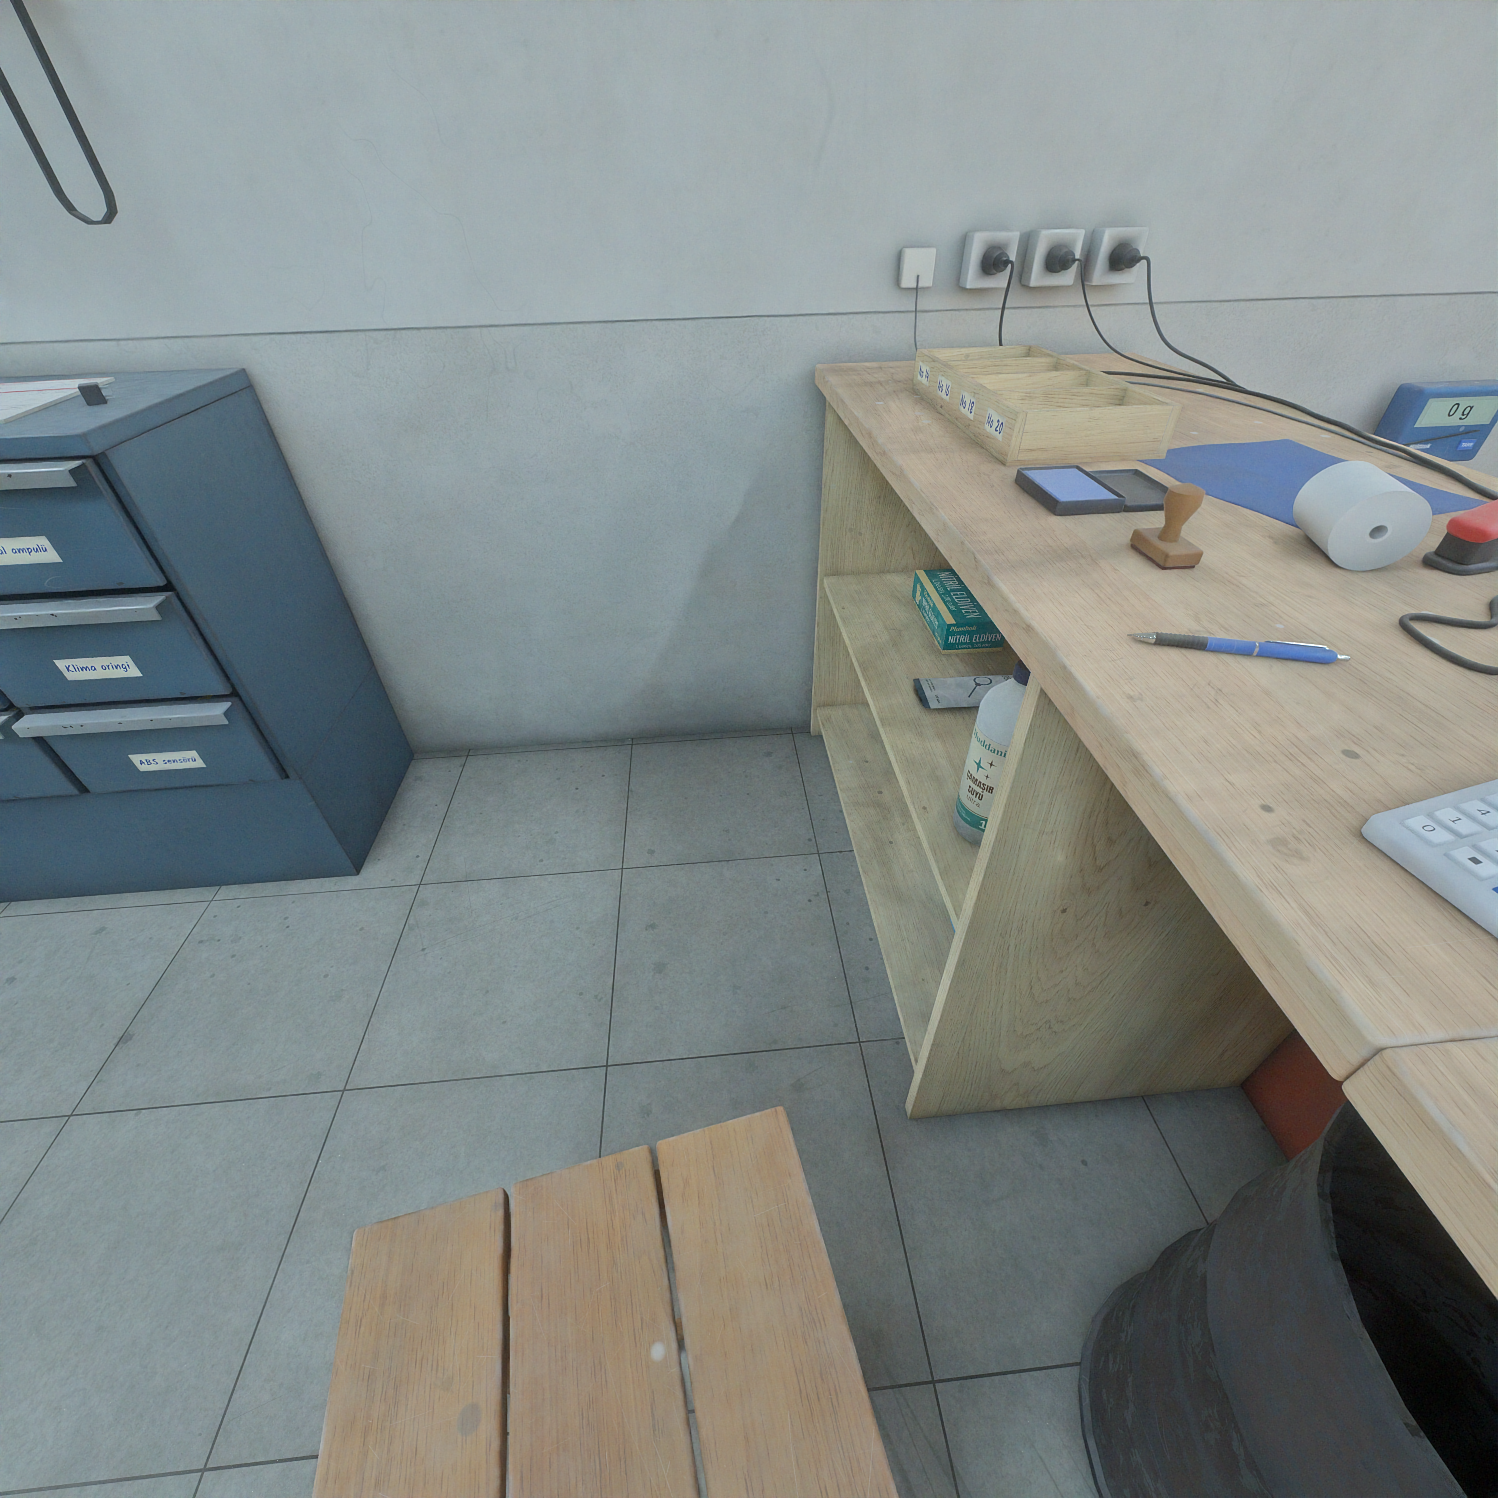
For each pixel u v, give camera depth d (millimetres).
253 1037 1238
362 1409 405
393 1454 391
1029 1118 1105
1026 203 1212
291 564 1361
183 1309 933
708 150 1130
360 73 1039
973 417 901
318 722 1417
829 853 1556
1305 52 1116
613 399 1355
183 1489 802
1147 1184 1029
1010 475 792
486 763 1828
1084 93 1125
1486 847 318
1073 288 1301
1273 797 370
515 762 1829
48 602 1053
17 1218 1021
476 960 1355
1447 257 1322
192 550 1097
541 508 1478
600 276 1226
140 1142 1102
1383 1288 768
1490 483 742
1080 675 466
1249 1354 548
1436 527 651
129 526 999
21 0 920
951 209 1208
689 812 1668
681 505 1500
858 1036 1218
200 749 1250
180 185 1101
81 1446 831
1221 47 1103
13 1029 1258
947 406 989
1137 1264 952
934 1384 861
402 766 1784
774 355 1330
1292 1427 500
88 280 1167
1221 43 1100
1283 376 1436
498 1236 472
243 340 1240
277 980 1328
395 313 1234
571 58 1048
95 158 1022
